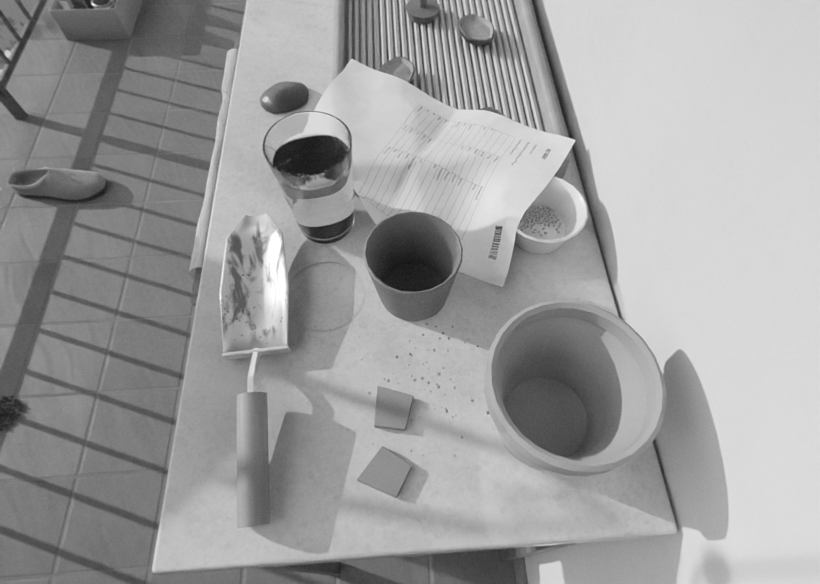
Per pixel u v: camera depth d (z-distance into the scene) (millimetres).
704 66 375
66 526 1164
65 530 1160
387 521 434
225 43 1989
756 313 333
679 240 420
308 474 451
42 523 1166
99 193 1608
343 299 535
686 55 398
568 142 600
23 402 1298
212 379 490
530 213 587
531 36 698
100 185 1600
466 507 441
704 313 391
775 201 312
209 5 2102
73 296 1446
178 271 1493
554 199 583
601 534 433
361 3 760
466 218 577
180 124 1776
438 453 462
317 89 688
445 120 638
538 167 577
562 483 452
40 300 1437
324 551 422
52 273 1480
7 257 1502
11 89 1841
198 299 532
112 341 1383
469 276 552
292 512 436
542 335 434
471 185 584
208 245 564
